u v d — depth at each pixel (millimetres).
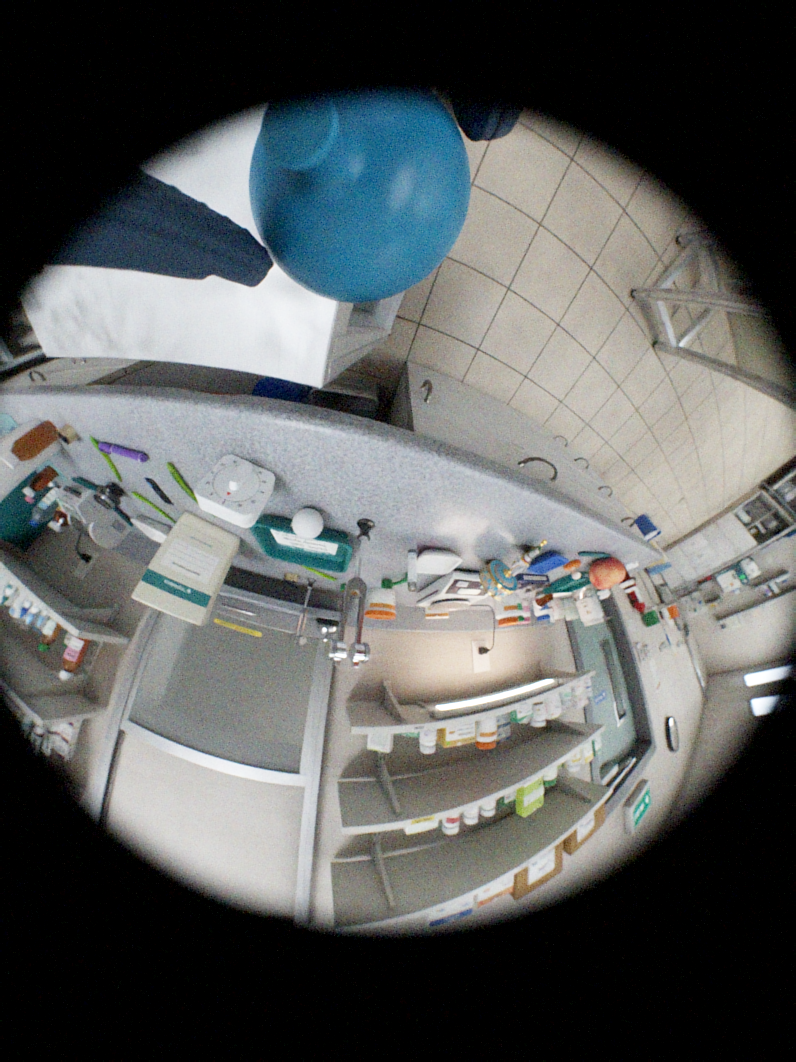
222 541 320
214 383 500
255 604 500
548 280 404
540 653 685
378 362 792
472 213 278
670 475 966
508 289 478
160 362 275
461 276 473
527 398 840
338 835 172
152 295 55
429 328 657
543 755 307
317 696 413
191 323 81
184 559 255
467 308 570
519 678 595
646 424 738
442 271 468
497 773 285
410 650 597
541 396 814
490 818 228
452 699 511
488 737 324
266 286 75
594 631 945
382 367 810
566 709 515
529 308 515
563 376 704
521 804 196
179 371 344
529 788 224
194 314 77
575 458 674
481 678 576
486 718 360
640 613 1080
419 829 161
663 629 990
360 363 797
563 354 624
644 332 392
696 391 435
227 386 571
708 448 637
